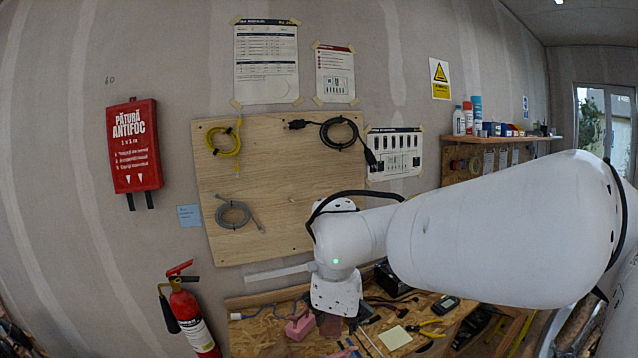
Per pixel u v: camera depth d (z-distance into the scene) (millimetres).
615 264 51
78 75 419
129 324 602
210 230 681
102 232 541
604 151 1148
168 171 616
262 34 643
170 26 527
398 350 535
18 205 325
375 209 322
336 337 620
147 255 620
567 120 1569
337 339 611
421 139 947
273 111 708
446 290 121
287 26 665
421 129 938
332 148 787
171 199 633
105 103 491
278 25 654
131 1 440
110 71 476
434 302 705
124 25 456
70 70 396
